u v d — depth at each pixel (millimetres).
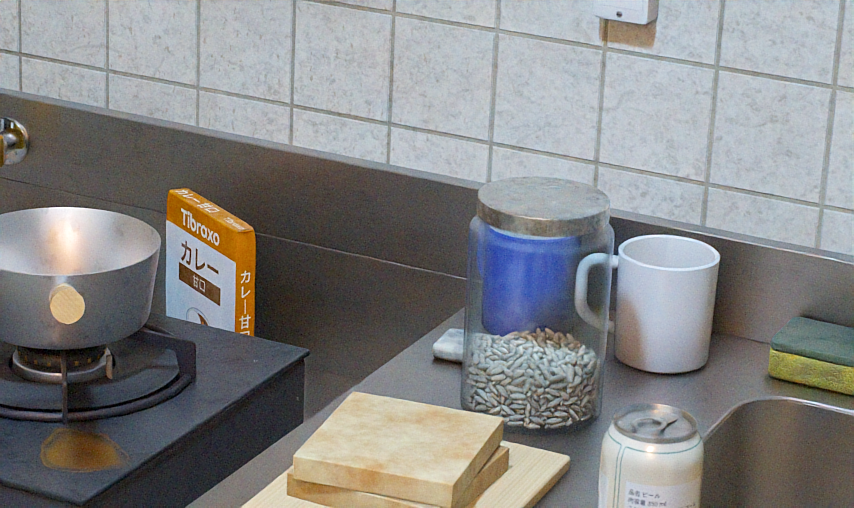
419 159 2078
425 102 2059
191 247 2098
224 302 2061
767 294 1942
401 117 2074
